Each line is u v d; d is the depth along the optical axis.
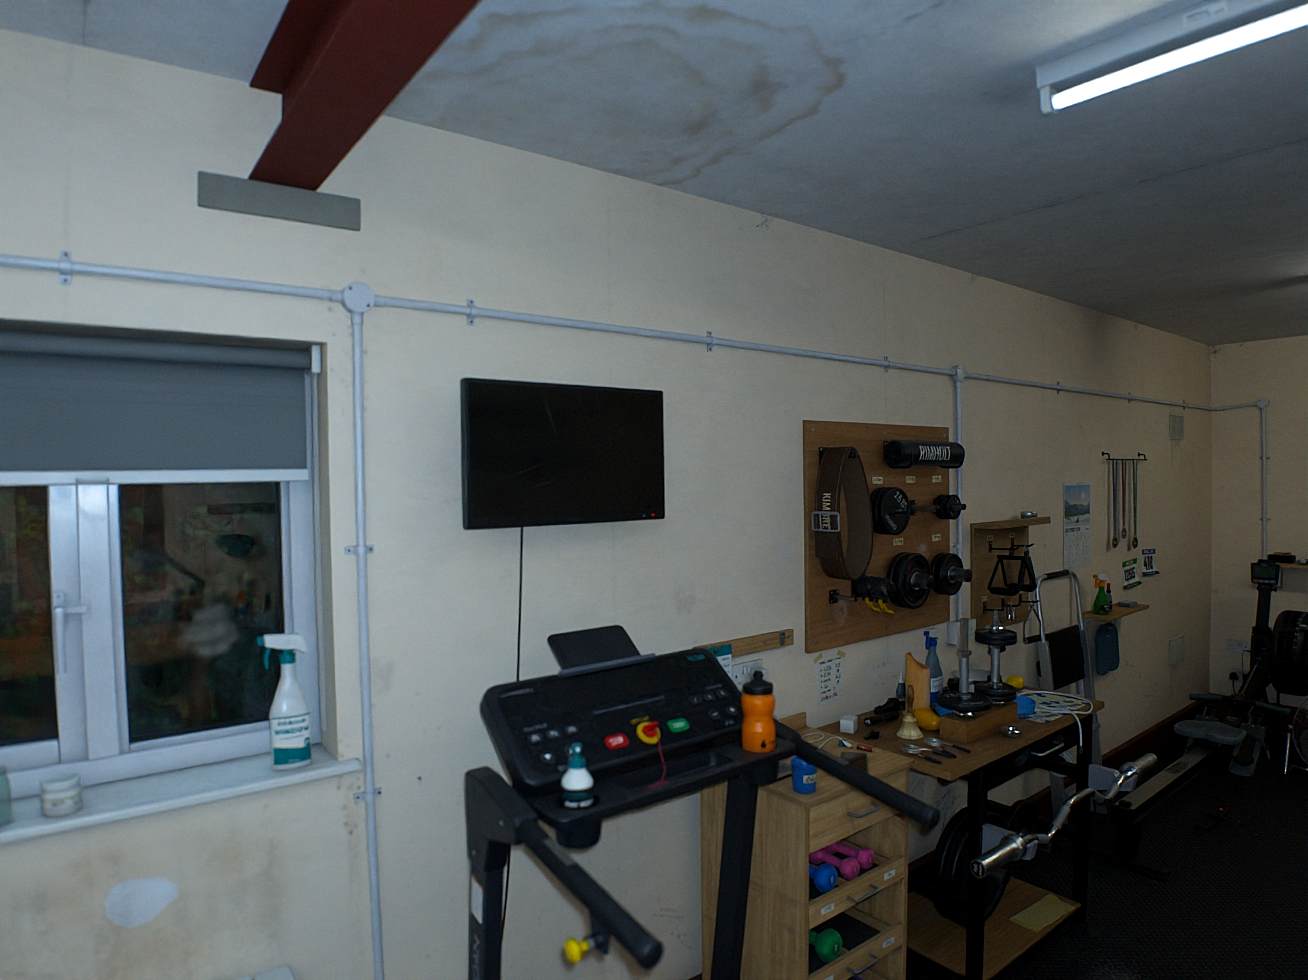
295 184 1.572
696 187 2.192
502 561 1.894
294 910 1.599
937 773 2.141
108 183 1.392
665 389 2.195
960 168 2.055
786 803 1.955
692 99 1.667
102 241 1.389
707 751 1.689
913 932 2.577
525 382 1.784
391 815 1.728
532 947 1.946
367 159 1.686
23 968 1.308
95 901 1.381
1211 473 4.985
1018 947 2.461
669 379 2.203
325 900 1.638
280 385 1.657
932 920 2.644
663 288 2.188
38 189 1.325
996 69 1.532
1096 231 2.589
